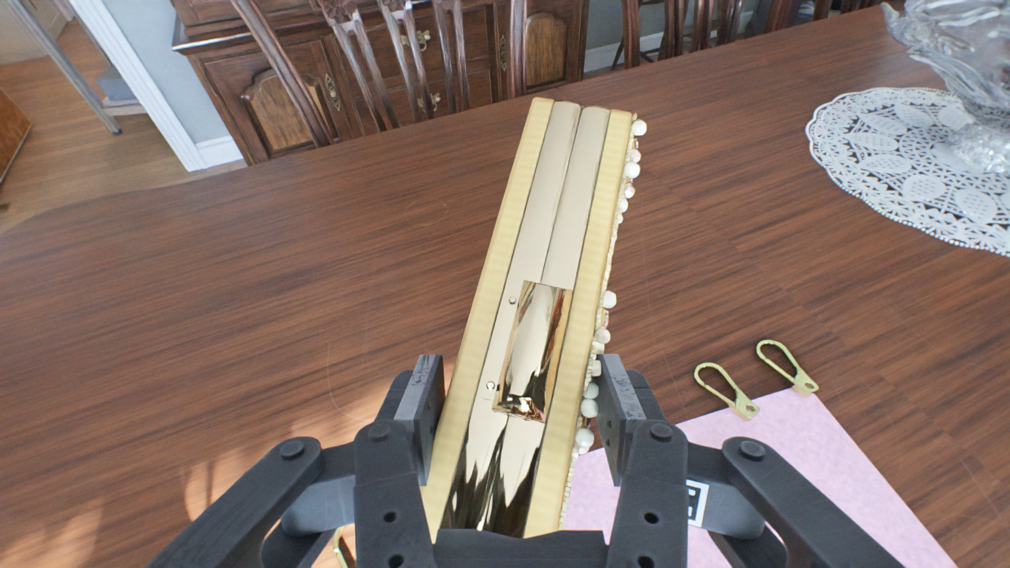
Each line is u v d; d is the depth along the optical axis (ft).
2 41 9.538
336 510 0.338
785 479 0.300
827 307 1.473
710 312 1.481
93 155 7.176
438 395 0.462
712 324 1.450
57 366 1.457
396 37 2.775
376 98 5.624
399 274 1.656
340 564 1.040
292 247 1.777
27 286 1.701
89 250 1.819
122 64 5.588
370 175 2.071
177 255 1.777
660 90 2.470
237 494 0.295
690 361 1.366
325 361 1.424
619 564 0.227
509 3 2.867
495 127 2.296
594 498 1.116
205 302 1.609
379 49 5.251
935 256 1.596
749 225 1.742
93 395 1.381
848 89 2.386
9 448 1.281
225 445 1.258
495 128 2.289
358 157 2.173
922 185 1.850
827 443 1.178
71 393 1.390
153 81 5.819
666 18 3.379
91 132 7.663
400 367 1.398
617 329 1.454
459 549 0.259
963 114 2.173
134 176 6.735
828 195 1.837
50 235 1.892
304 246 1.778
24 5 6.145
